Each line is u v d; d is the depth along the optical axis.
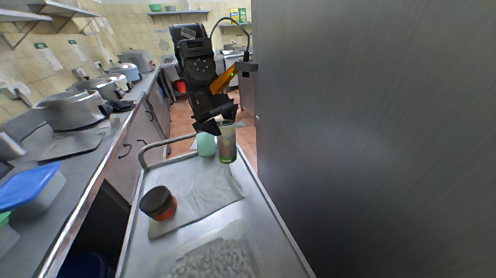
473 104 0.163
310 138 0.429
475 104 0.161
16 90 0.924
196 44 0.270
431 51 0.180
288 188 0.656
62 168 0.641
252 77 1.935
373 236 0.323
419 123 0.207
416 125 0.210
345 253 0.423
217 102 0.343
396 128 0.233
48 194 0.534
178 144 2.121
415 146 0.217
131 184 0.832
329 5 0.277
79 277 0.767
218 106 0.336
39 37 1.238
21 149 0.733
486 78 0.151
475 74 0.156
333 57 0.298
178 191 0.553
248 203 0.498
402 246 0.272
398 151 0.239
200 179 0.583
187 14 3.157
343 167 0.348
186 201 0.517
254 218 0.458
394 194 0.261
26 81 1.041
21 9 1.149
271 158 0.746
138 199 0.525
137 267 0.378
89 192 0.537
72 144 0.756
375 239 0.321
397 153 0.241
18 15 0.819
